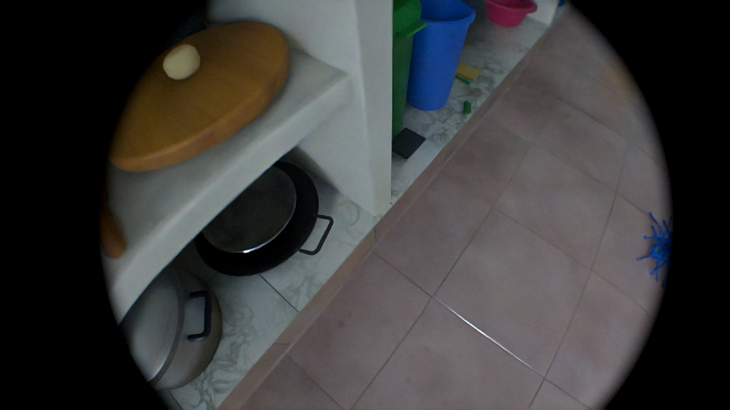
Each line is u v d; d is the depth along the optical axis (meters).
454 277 0.604
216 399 0.398
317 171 0.580
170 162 0.189
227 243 0.426
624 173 0.739
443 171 0.743
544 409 0.470
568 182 0.723
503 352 0.528
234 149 0.219
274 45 0.237
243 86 0.207
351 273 0.613
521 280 0.597
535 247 0.634
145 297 0.314
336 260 0.514
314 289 0.489
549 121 0.838
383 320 0.564
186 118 0.192
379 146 0.380
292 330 0.499
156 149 0.178
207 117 0.191
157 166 0.188
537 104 0.878
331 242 0.532
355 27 0.212
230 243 0.426
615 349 0.512
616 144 0.796
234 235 0.438
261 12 0.268
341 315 0.570
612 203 0.691
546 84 0.935
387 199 0.550
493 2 0.847
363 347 0.540
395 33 0.362
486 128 0.820
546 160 0.760
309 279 0.497
